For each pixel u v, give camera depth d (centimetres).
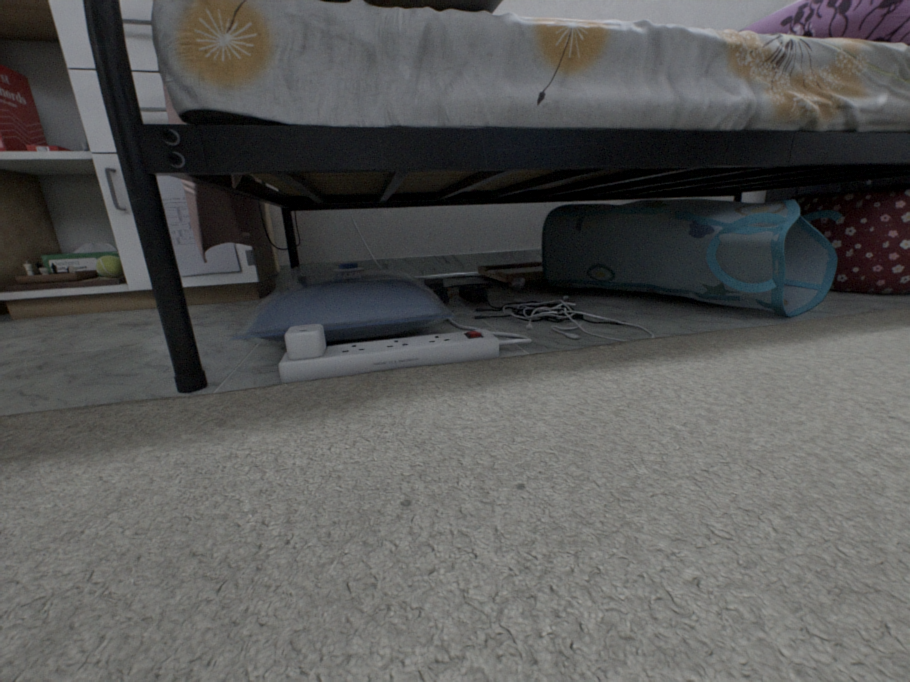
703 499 27.4
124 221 106.0
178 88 46.7
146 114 101.4
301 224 147.2
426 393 46.7
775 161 65.6
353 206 138.8
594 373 50.4
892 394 41.4
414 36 50.7
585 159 57.5
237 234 82.8
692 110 58.7
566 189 135.5
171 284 48.6
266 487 30.9
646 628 19.0
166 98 66.8
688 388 45.1
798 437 34.3
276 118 48.8
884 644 17.8
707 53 60.9
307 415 42.6
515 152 54.8
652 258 87.3
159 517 28.1
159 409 45.1
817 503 26.5
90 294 112.4
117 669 18.2
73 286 110.2
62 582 23.1
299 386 49.9
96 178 127.7
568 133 56.0
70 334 88.5
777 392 43.0
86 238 131.1
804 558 22.4
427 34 51.2
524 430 37.5
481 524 26.0
